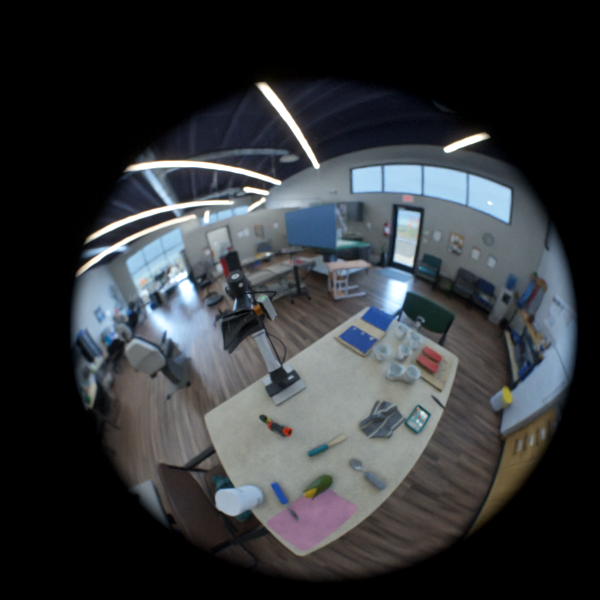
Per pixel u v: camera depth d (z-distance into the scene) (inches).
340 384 29.45
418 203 95.84
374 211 138.66
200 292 157.16
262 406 25.80
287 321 93.64
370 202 133.96
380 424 22.12
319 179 154.79
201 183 132.49
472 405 39.89
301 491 13.65
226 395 54.65
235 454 17.48
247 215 173.36
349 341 37.65
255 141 63.79
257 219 188.76
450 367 28.32
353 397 27.01
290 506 11.20
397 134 45.02
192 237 131.56
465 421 35.88
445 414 41.66
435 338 75.08
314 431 22.24
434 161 48.73
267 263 211.29
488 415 32.35
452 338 73.55
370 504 10.97
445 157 36.81
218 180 157.39
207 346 78.70
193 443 33.79
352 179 127.83
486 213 46.48
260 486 13.54
